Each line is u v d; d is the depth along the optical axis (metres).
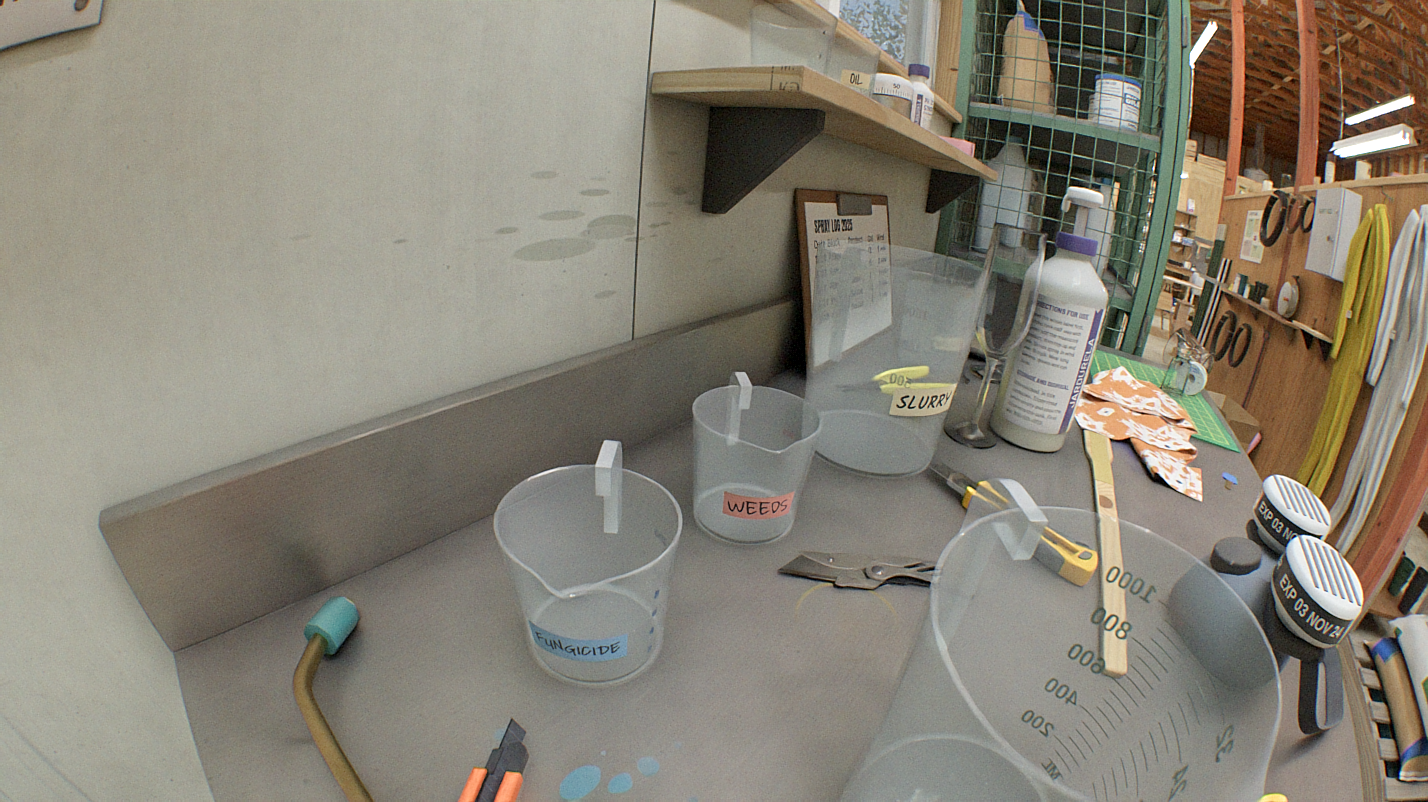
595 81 0.321
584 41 0.303
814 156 0.580
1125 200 1.524
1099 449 0.467
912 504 0.386
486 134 0.274
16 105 0.063
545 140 0.307
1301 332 1.658
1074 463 0.453
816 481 0.411
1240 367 2.627
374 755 0.158
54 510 0.111
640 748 0.191
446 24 0.229
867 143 0.614
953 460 0.453
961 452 0.468
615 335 0.410
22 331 0.093
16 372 0.091
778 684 0.231
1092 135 0.856
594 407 0.388
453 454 0.298
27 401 0.098
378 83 0.214
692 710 0.214
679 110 0.392
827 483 0.409
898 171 0.819
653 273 0.425
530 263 0.328
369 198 0.232
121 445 0.146
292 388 0.222
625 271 0.399
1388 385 0.826
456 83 0.248
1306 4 1.326
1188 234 6.449
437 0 0.219
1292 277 1.874
